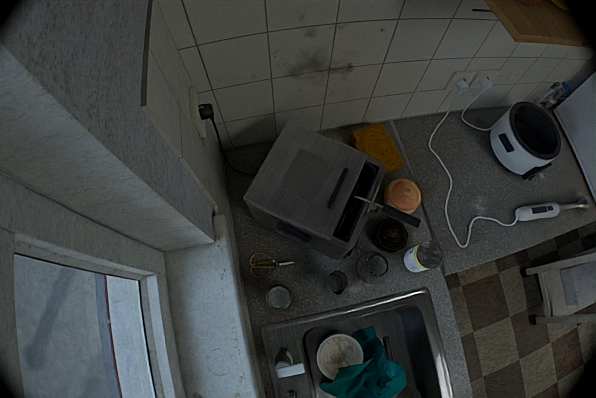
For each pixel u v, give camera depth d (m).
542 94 0.981
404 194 0.848
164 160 0.422
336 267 0.883
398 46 0.699
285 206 0.721
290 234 0.746
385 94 0.893
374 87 0.850
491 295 1.695
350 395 0.898
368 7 0.571
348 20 0.599
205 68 0.651
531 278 1.720
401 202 0.849
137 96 0.349
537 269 1.561
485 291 1.704
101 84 0.256
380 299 0.848
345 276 0.788
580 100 0.908
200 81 0.687
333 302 0.851
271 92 0.786
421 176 0.976
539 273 1.545
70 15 0.200
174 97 0.505
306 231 0.718
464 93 0.956
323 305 0.849
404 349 0.957
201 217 0.587
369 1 0.556
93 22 0.242
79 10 0.215
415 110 1.015
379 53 0.715
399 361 0.944
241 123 0.891
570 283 1.422
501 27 0.657
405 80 0.840
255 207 0.738
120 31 0.310
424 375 0.854
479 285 1.718
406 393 0.903
